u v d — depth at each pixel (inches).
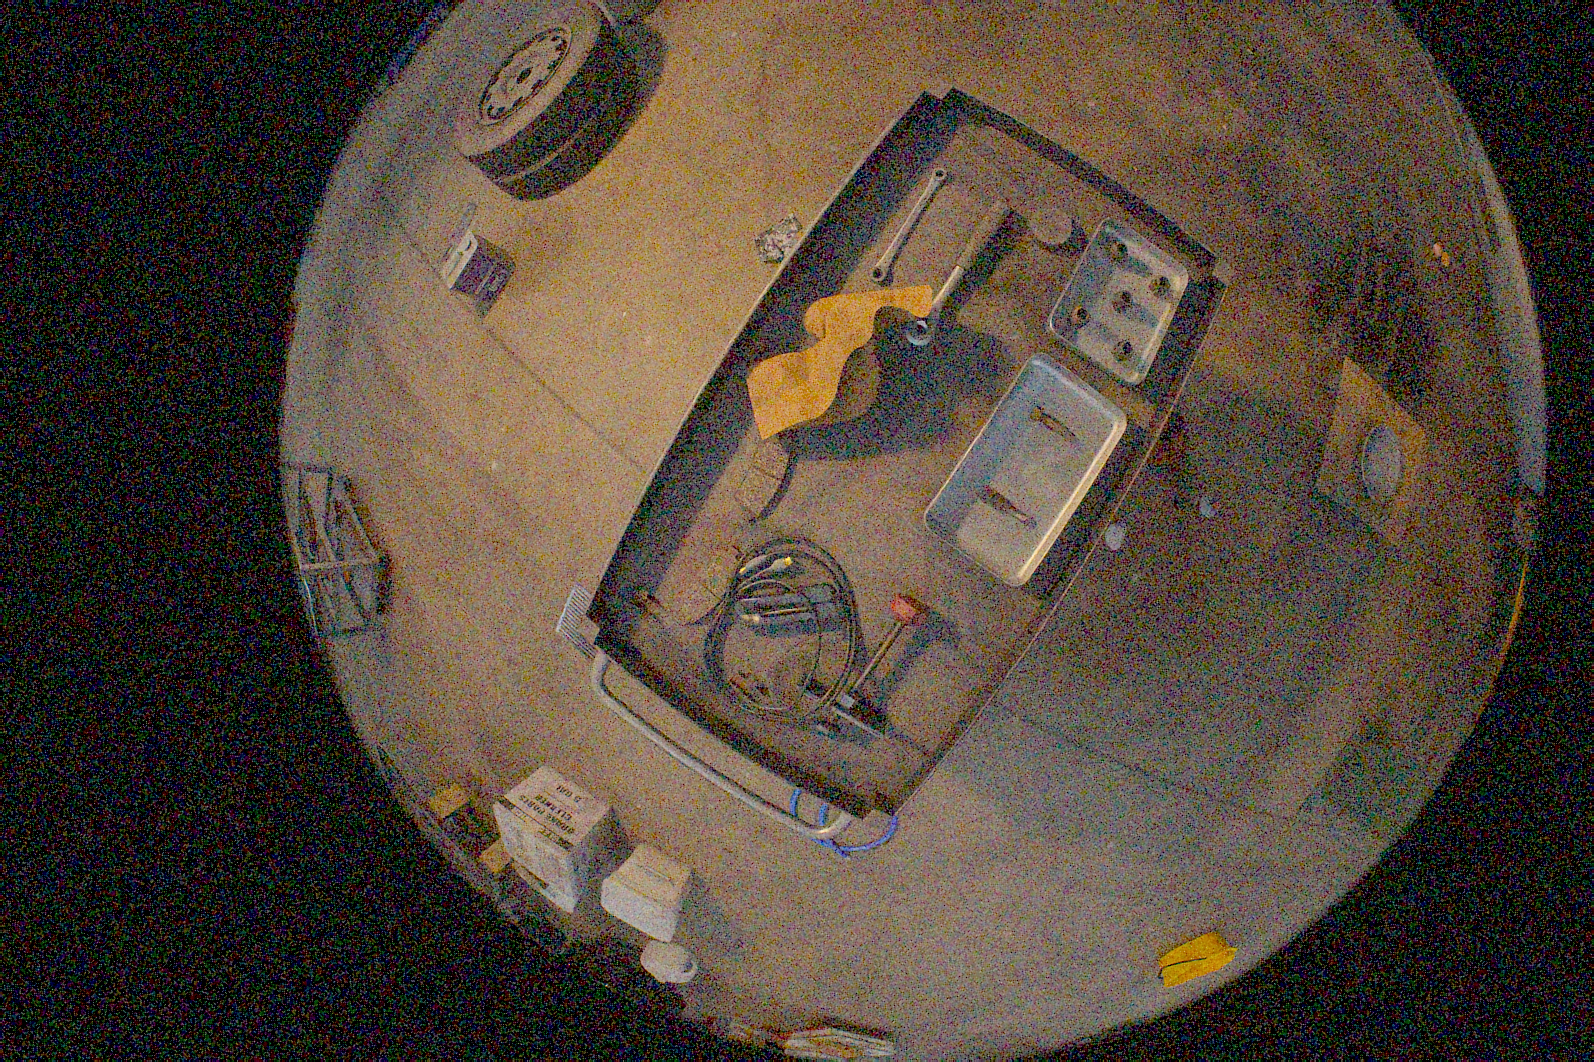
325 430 56.29
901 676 25.00
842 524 25.39
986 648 25.13
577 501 56.86
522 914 48.14
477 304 58.07
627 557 25.14
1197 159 60.26
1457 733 54.74
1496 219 14.08
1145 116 60.50
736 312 58.30
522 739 54.56
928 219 26.26
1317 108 61.75
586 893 52.47
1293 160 60.77
